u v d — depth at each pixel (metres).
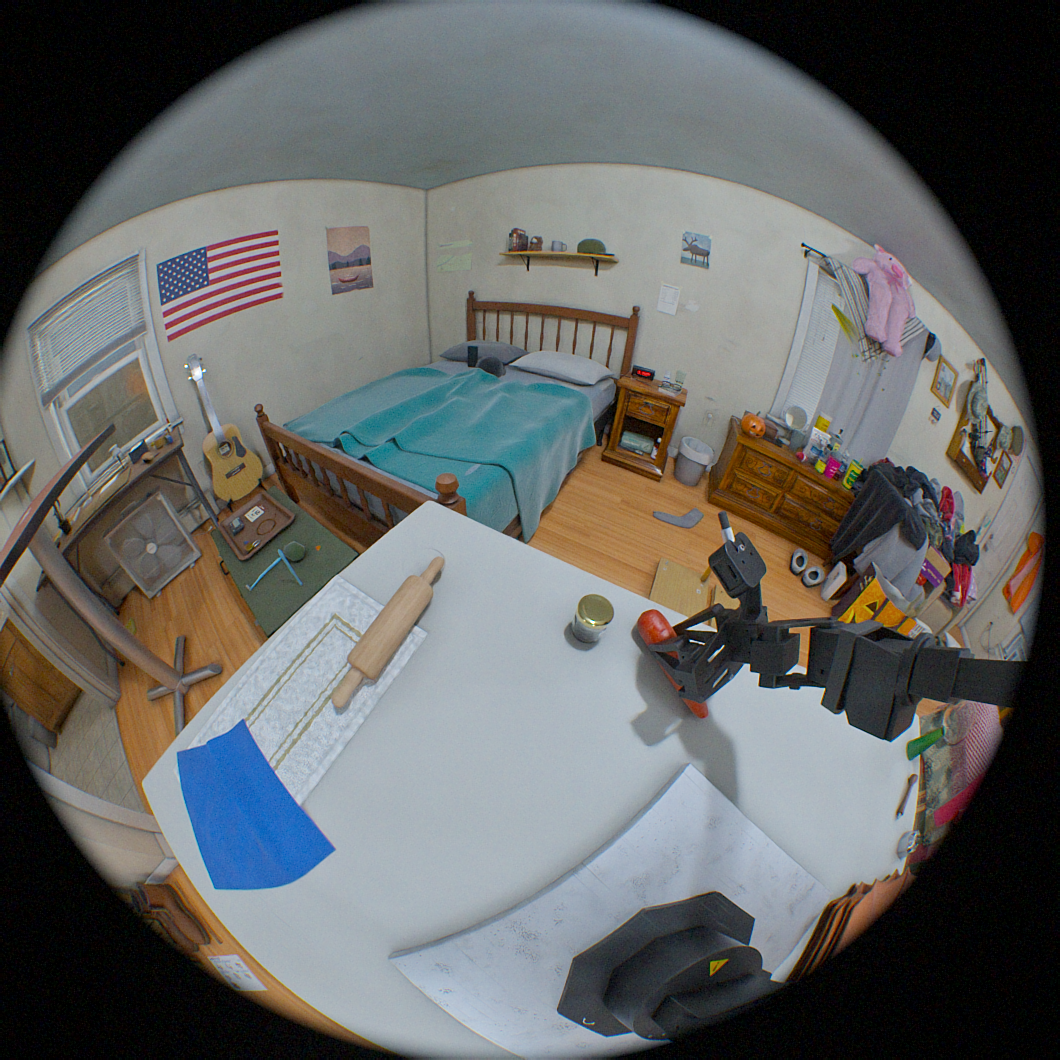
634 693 0.312
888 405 0.852
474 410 1.425
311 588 0.851
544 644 0.363
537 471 1.246
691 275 1.388
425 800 0.220
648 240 1.375
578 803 0.222
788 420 1.453
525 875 0.164
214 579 1.200
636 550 1.500
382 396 1.620
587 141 0.820
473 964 0.070
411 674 0.325
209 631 0.976
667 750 0.256
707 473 2.129
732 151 0.441
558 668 0.339
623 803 0.217
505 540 0.493
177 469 1.226
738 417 1.784
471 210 1.745
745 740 0.244
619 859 0.161
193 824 0.102
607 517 1.682
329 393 2.161
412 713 0.290
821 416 1.240
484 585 0.427
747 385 1.615
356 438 1.147
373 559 0.452
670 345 1.787
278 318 1.463
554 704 0.306
